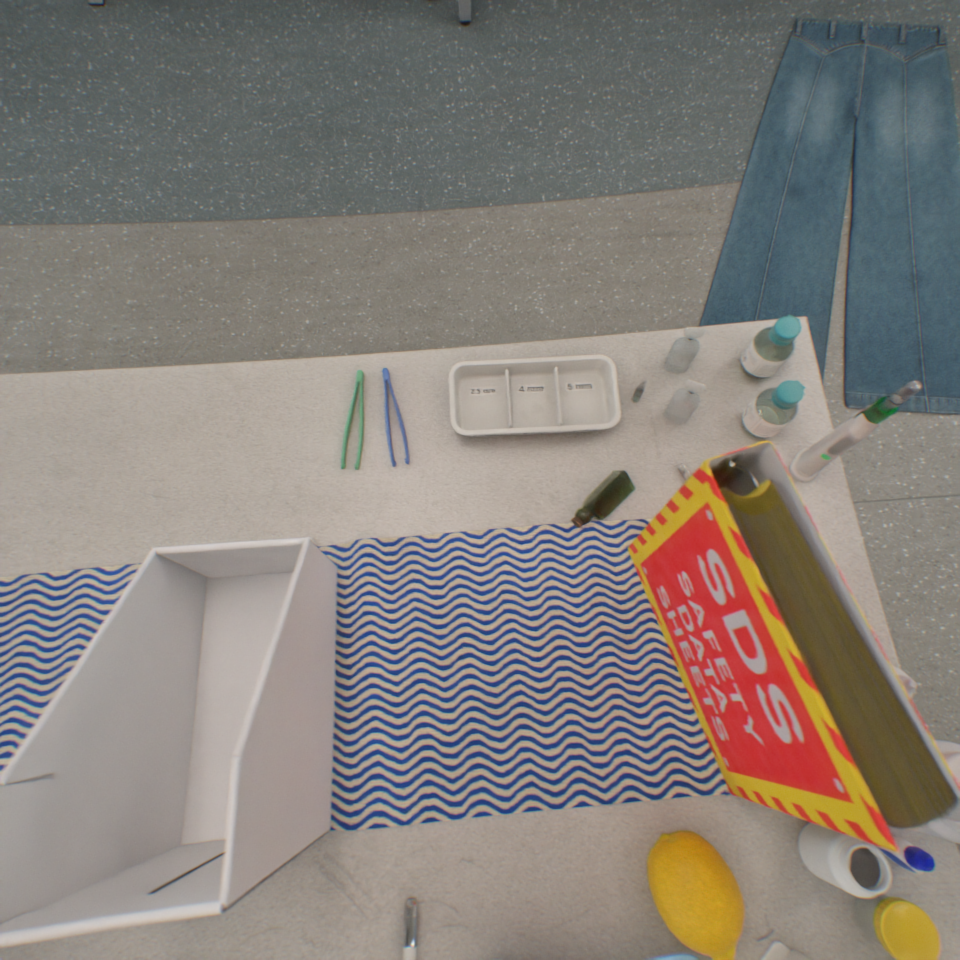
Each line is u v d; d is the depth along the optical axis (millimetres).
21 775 510
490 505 868
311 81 2059
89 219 1922
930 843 766
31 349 1812
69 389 912
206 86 2049
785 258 1887
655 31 2108
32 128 1999
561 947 735
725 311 1844
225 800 770
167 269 1882
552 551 850
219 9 2124
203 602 825
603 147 1999
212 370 921
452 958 733
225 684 803
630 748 786
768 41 2093
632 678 806
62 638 822
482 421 898
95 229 1914
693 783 777
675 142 2002
